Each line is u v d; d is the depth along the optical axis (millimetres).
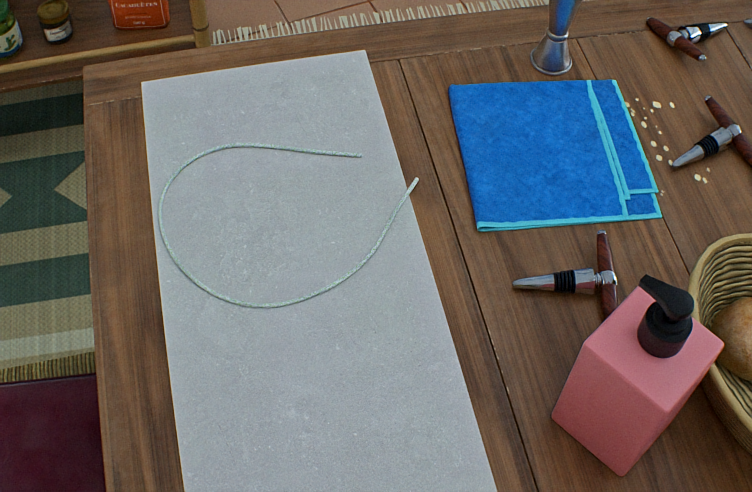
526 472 720
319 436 730
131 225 842
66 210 1767
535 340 789
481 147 899
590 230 857
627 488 714
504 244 845
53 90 1948
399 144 908
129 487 699
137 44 1631
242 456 717
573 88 948
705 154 900
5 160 1833
